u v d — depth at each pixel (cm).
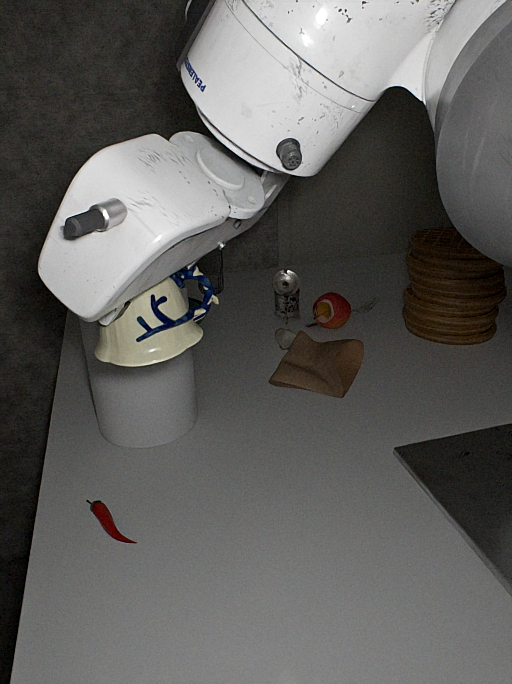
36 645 47.0
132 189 22.4
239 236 144.6
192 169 25.8
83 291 24.0
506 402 80.3
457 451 68.0
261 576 52.9
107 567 54.6
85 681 44.0
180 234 22.9
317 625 47.8
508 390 83.4
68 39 115.0
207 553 55.8
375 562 54.0
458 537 56.6
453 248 91.8
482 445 69.0
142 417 70.7
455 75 17.1
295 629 47.6
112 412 71.1
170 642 46.9
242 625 48.1
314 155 24.9
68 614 49.8
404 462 66.8
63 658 45.9
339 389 83.8
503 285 97.6
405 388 85.1
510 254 18.1
